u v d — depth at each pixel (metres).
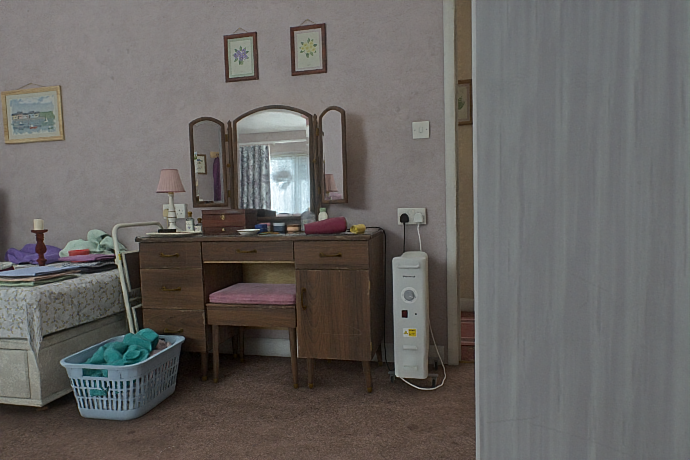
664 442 0.141
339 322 2.041
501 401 0.161
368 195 2.432
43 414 1.943
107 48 2.730
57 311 1.962
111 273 2.308
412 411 1.873
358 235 1.984
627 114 0.139
